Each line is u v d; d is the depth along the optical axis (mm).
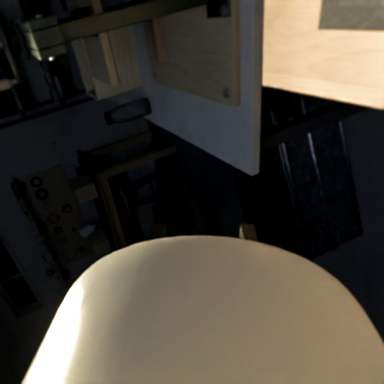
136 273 64
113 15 579
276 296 56
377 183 1350
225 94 749
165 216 3719
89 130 3370
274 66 485
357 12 329
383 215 1383
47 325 4452
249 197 1650
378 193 1364
